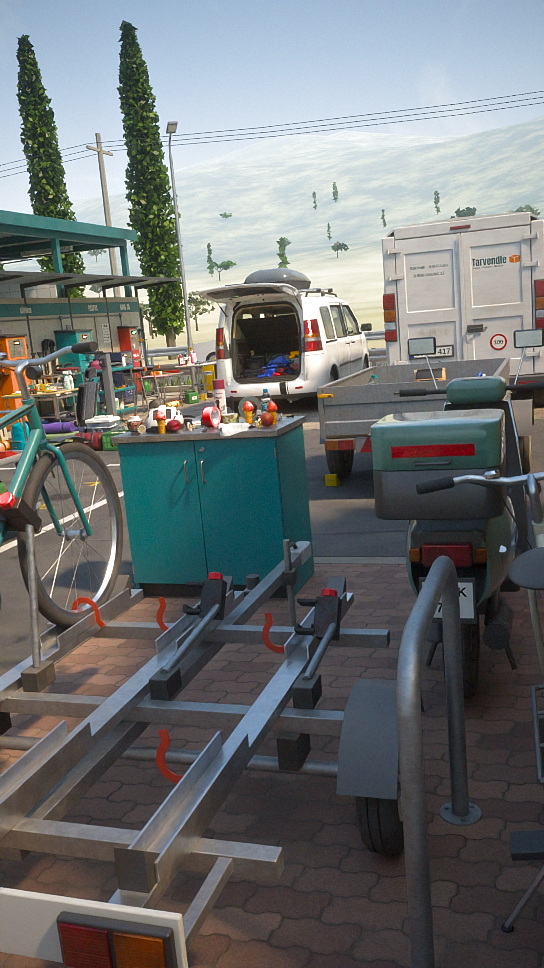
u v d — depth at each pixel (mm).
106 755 2343
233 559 4467
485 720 2994
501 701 3125
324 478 7679
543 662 2534
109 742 2400
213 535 4473
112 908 1424
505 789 2562
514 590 3540
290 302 12769
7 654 4036
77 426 11510
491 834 2352
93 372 12685
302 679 2422
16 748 2678
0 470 9906
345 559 5099
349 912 2096
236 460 4342
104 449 10752
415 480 2525
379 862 2276
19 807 1954
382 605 4250
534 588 1592
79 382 16091
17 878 2344
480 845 2309
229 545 4457
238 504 4391
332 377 13554
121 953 1400
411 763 1657
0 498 2597
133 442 4477
